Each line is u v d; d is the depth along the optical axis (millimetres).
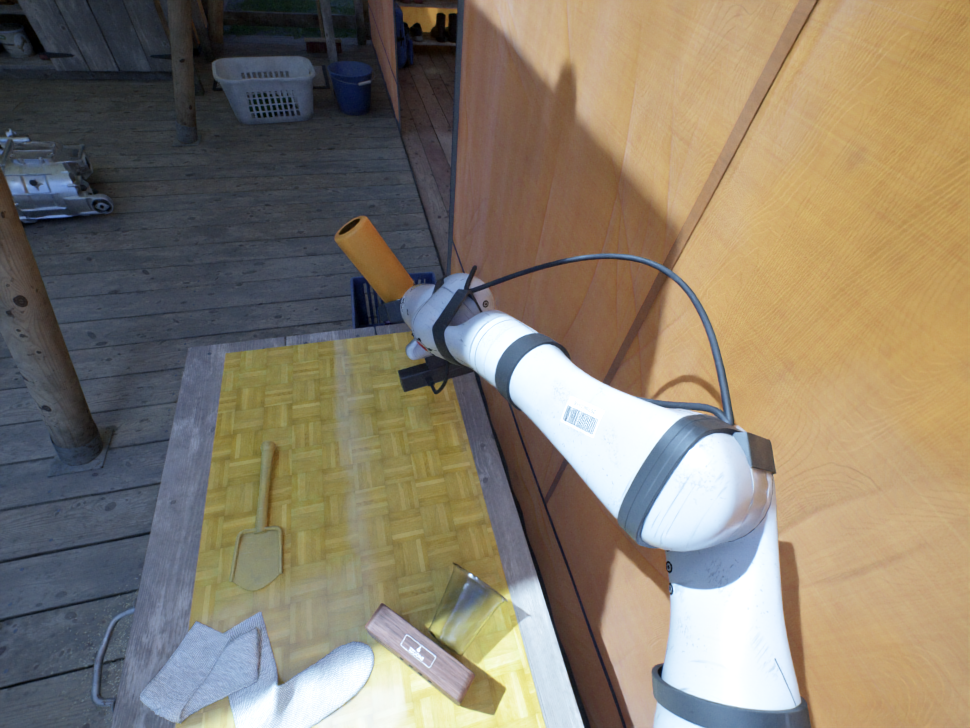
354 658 606
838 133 324
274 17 3690
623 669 785
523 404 380
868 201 312
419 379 720
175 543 686
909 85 280
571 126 702
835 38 317
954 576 295
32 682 995
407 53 3653
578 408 323
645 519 272
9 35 2849
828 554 379
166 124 2715
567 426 328
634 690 755
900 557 325
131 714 555
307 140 2736
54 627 1063
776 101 366
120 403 1463
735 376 448
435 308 498
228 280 1881
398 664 610
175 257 1945
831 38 320
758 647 274
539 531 1140
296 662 602
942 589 302
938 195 274
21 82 2916
